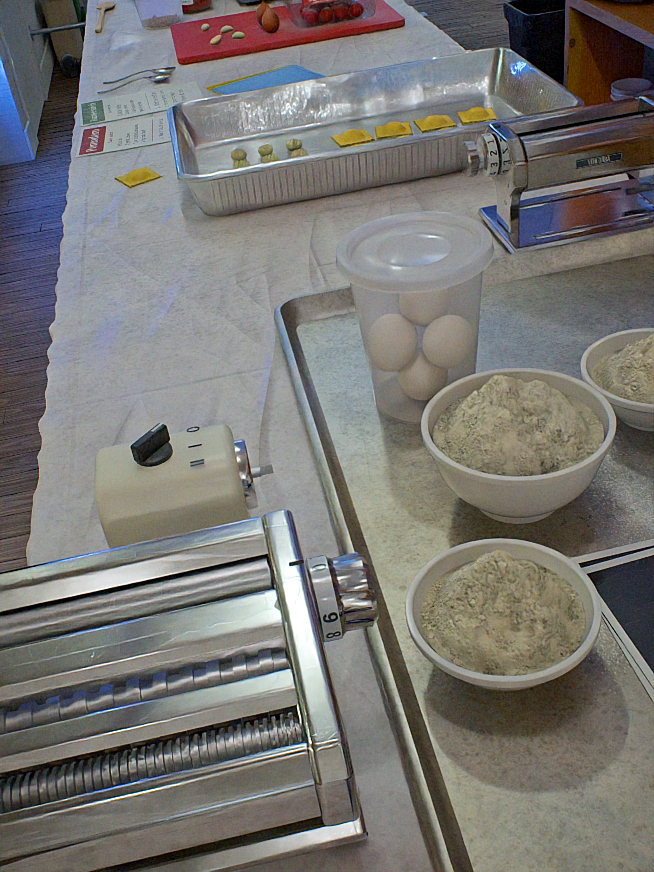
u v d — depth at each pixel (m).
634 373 0.732
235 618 0.463
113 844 0.394
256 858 0.494
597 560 0.645
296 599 0.463
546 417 0.654
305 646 0.438
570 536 0.668
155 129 1.529
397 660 0.594
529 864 0.482
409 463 0.756
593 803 0.504
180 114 1.405
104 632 0.466
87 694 0.459
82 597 0.505
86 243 1.193
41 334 2.966
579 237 1.012
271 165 1.158
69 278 1.115
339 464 0.765
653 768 0.517
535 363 0.849
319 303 0.962
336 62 1.726
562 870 0.477
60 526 0.747
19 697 0.492
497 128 1.000
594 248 0.985
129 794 0.392
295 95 1.424
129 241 1.185
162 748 0.426
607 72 3.411
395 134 1.364
